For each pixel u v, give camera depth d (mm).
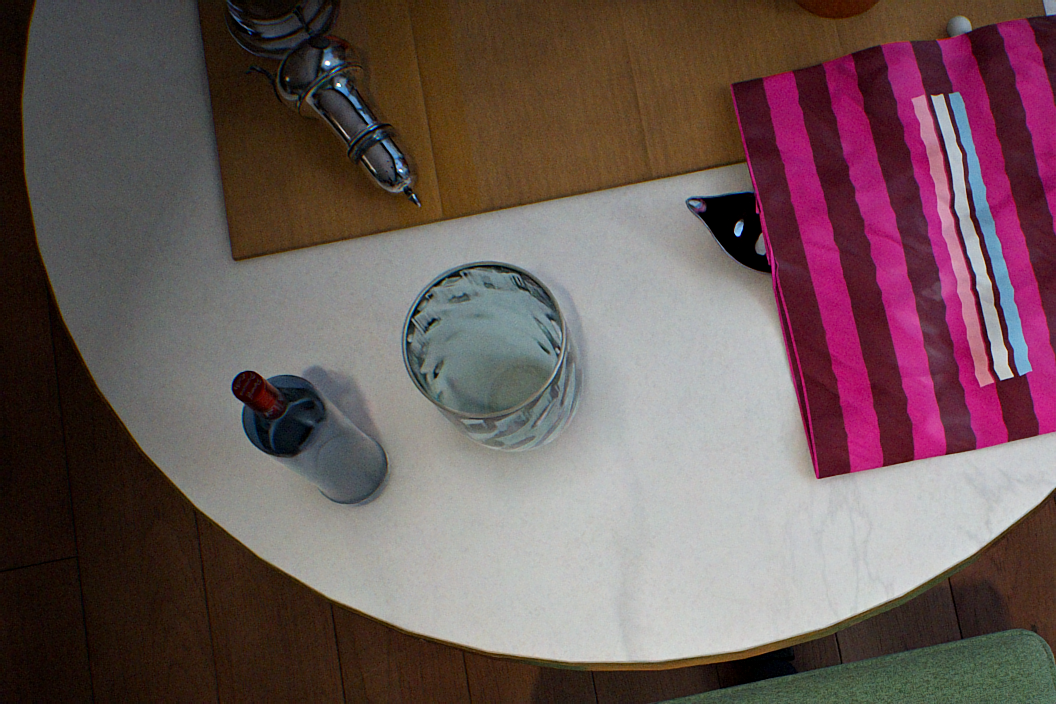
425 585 834
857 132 865
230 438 851
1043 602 1589
